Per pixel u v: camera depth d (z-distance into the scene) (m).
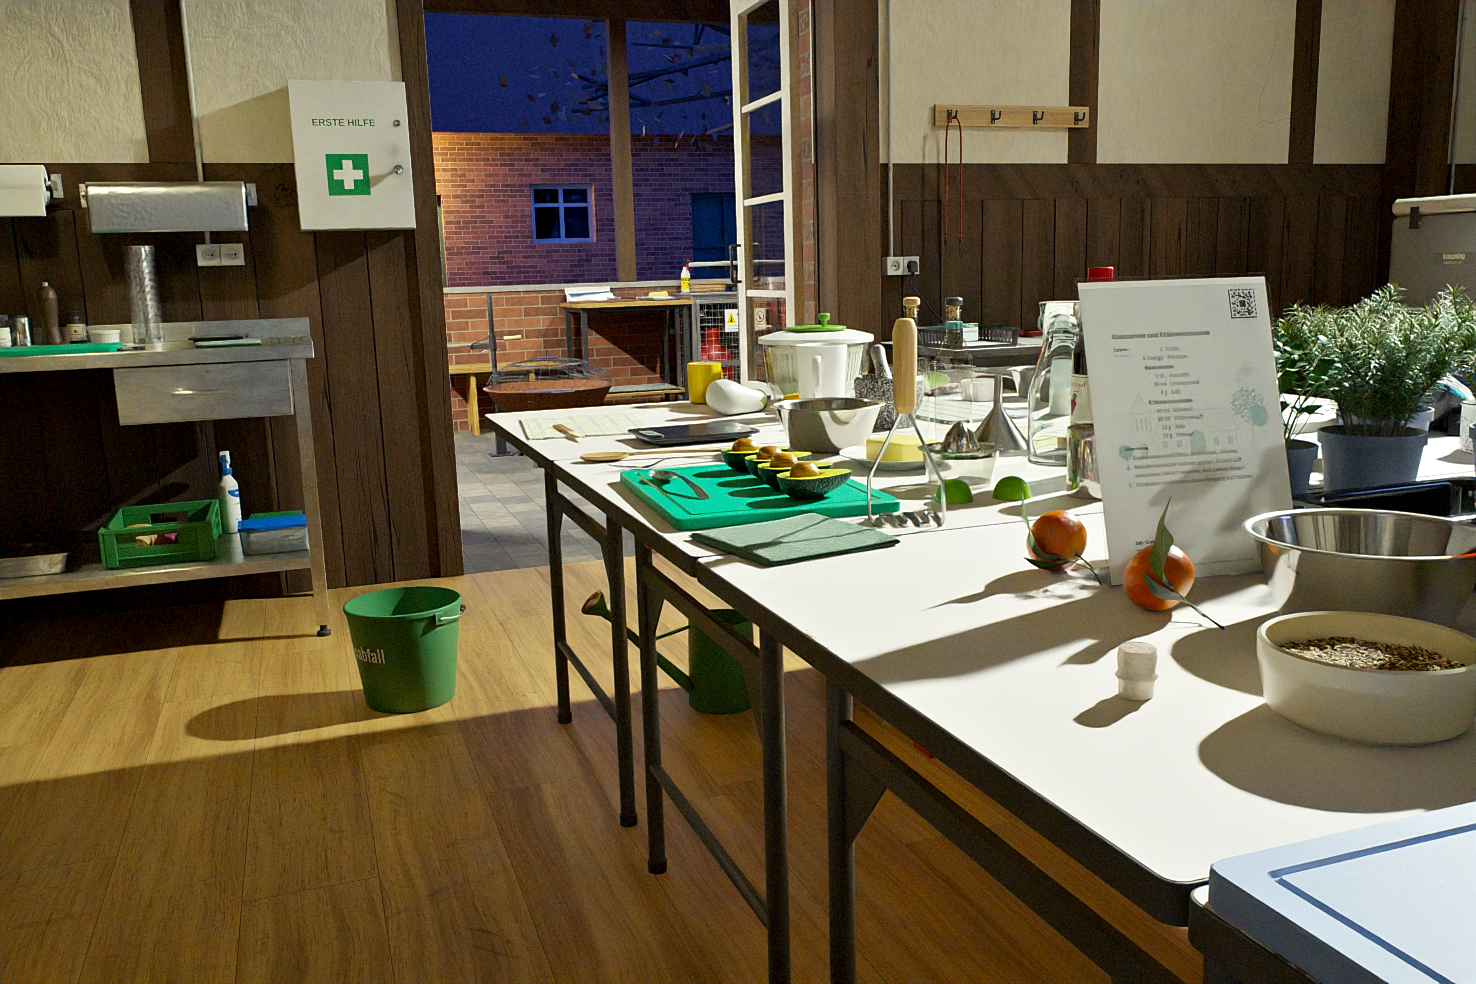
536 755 2.721
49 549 3.533
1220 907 0.588
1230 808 0.703
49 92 3.719
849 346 2.942
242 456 4.078
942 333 4.257
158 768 2.711
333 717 2.996
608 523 2.248
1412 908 0.553
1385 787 0.724
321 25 3.944
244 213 3.832
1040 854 2.198
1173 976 0.835
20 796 2.583
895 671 0.957
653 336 8.916
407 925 2.021
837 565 1.302
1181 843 0.663
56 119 3.737
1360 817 0.687
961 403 2.722
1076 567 1.263
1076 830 0.694
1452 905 0.554
